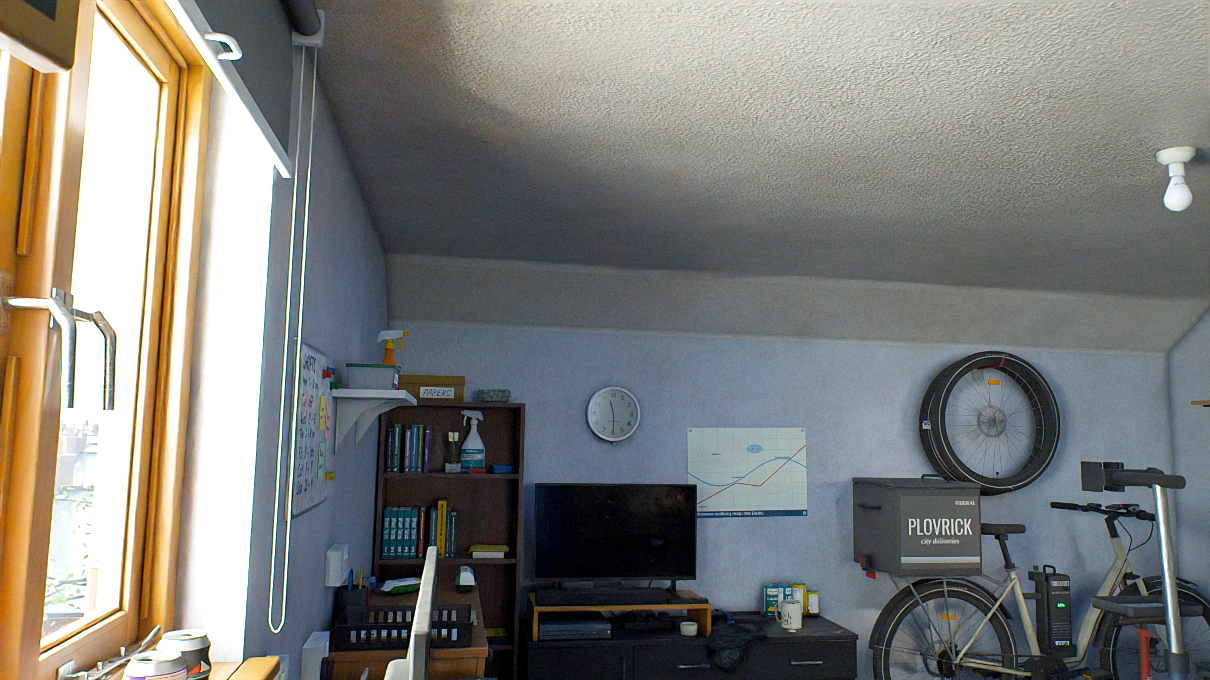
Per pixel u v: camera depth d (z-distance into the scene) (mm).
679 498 3710
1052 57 1578
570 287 3721
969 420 4228
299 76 1535
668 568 3671
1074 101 1780
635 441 3915
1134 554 4319
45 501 842
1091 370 4380
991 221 2772
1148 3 1377
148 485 1219
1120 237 2953
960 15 1428
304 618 1819
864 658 4008
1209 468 4202
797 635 3540
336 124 2002
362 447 2882
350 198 2315
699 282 3771
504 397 3641
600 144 2105
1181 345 4391
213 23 942
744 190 2476
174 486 1236
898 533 3513
